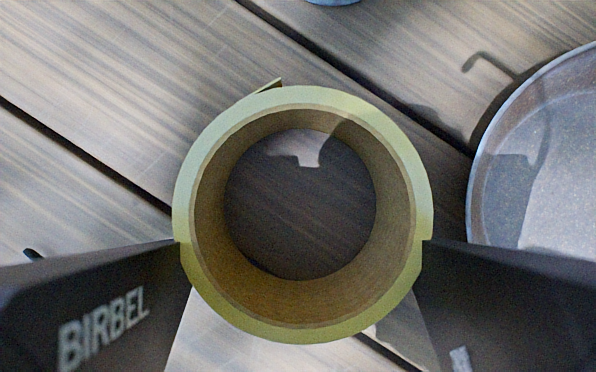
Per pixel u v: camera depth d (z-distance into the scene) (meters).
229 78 0.161
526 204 0.158
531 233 0.159
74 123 0.164
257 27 0.160
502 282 0.070
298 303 0.136
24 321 0.051
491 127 0.136
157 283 0.098
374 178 0.157
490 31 0.159
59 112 0.163
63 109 0.163
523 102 0.147
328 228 0.165
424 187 0.115
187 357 0.170
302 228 0.165
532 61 0.160
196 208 0.119
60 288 0.058
